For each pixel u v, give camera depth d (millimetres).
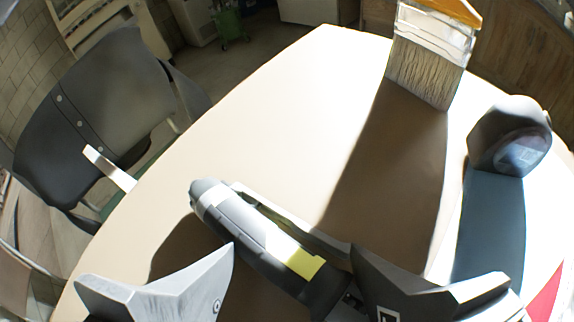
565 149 119
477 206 123
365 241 130
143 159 1221
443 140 160
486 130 117
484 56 1032
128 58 405
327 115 191
